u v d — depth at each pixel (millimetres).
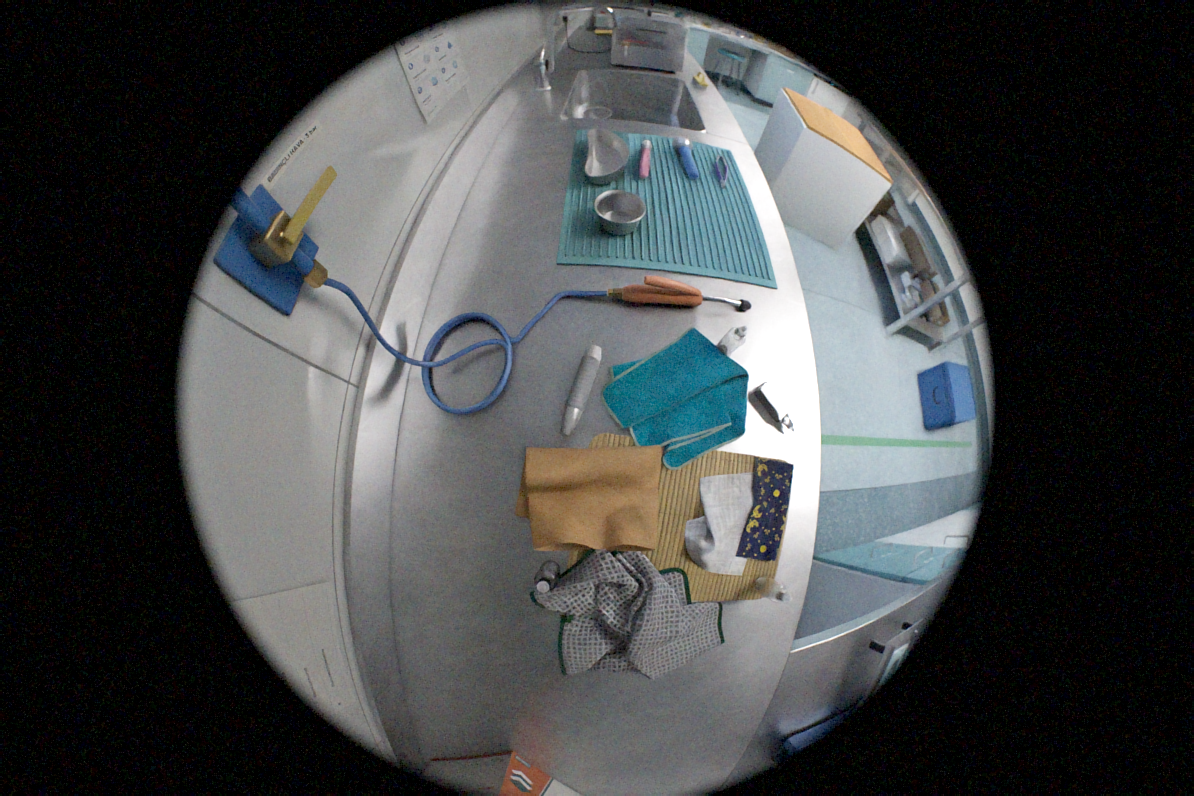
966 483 1180
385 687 292
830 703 298
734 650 361
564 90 660
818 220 1437
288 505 222
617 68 721
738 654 358
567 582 360
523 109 629
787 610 371
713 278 489
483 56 374
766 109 2077
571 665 344
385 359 389
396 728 265
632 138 576
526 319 474
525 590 392
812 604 945
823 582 927
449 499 419
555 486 386
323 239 236
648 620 327
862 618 371
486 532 410
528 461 391
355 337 335
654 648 343
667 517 408
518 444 435
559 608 368
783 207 1490
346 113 172
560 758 309
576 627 372
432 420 443
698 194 531
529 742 320
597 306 478
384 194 315
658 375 445
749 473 416
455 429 440
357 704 221
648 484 411
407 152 325
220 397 136
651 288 454
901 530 1176
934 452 1266
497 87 509
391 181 319
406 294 417
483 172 558
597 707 343
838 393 1366
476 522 412
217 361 129
